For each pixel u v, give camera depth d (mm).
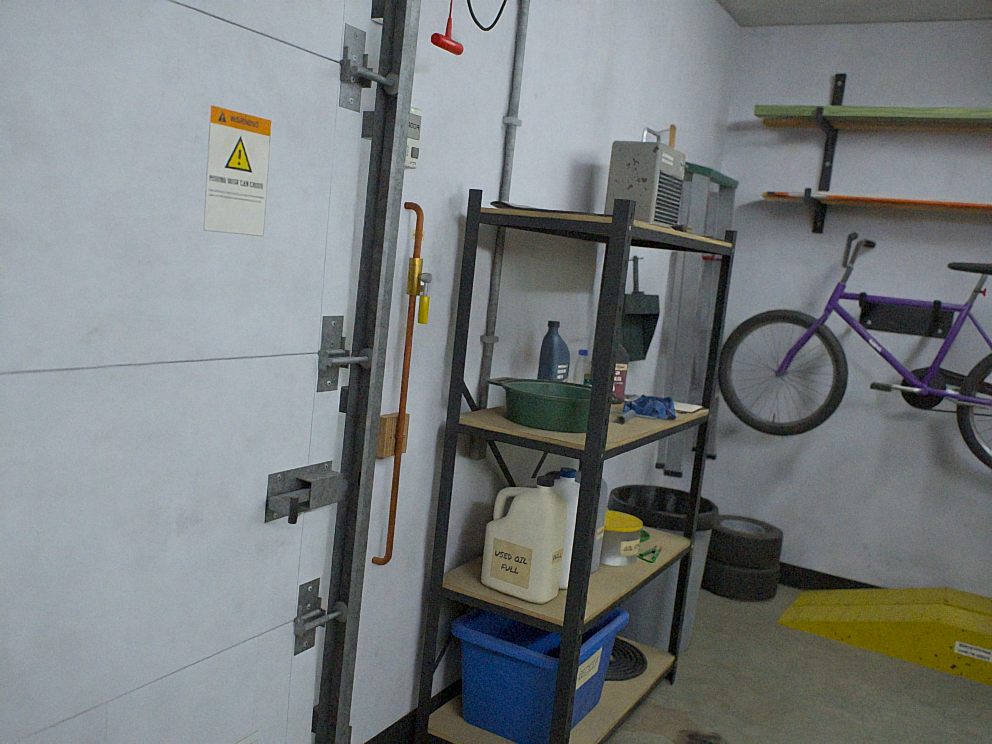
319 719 1868
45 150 1150
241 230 1460
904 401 3592
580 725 2336
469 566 2329
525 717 2192
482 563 2362
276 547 1659
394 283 1951
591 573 2349
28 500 1205
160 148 1301
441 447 2228
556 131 2500
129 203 1270
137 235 1289
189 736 1540
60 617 1279
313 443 1700
